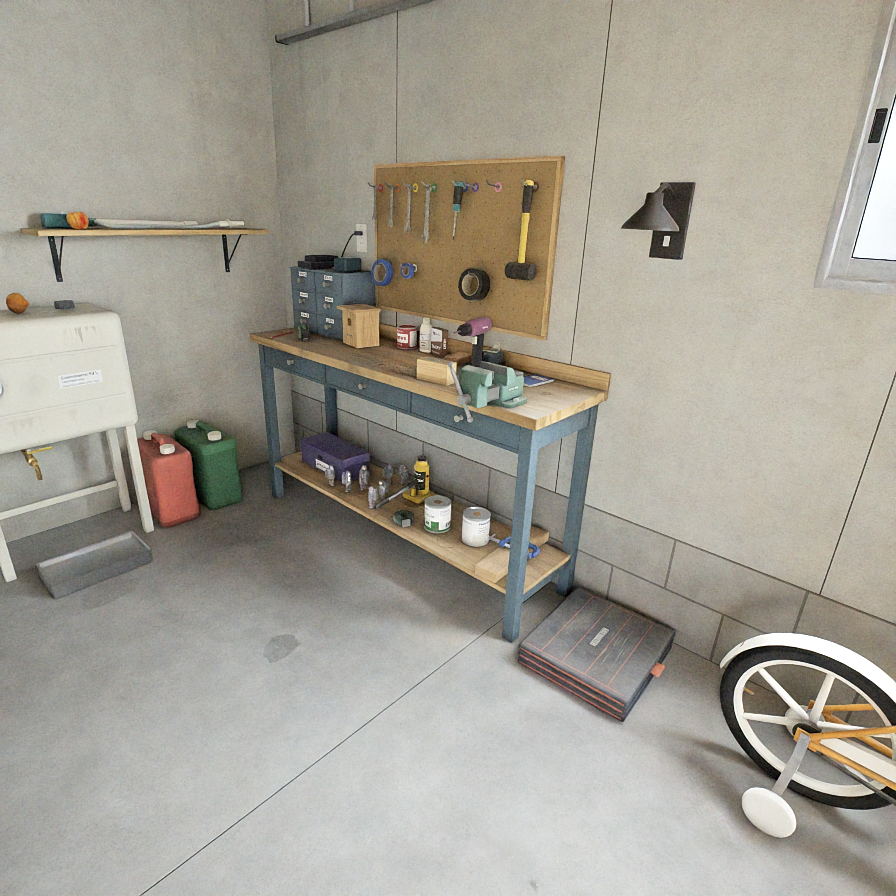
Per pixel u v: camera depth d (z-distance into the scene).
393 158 2.304
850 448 1.474
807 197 1.397
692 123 1.529
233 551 2.436
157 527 2.595
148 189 2.456
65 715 1.615
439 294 2.295
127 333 2.561
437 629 2.020
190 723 1.610
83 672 1.770
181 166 2.528
